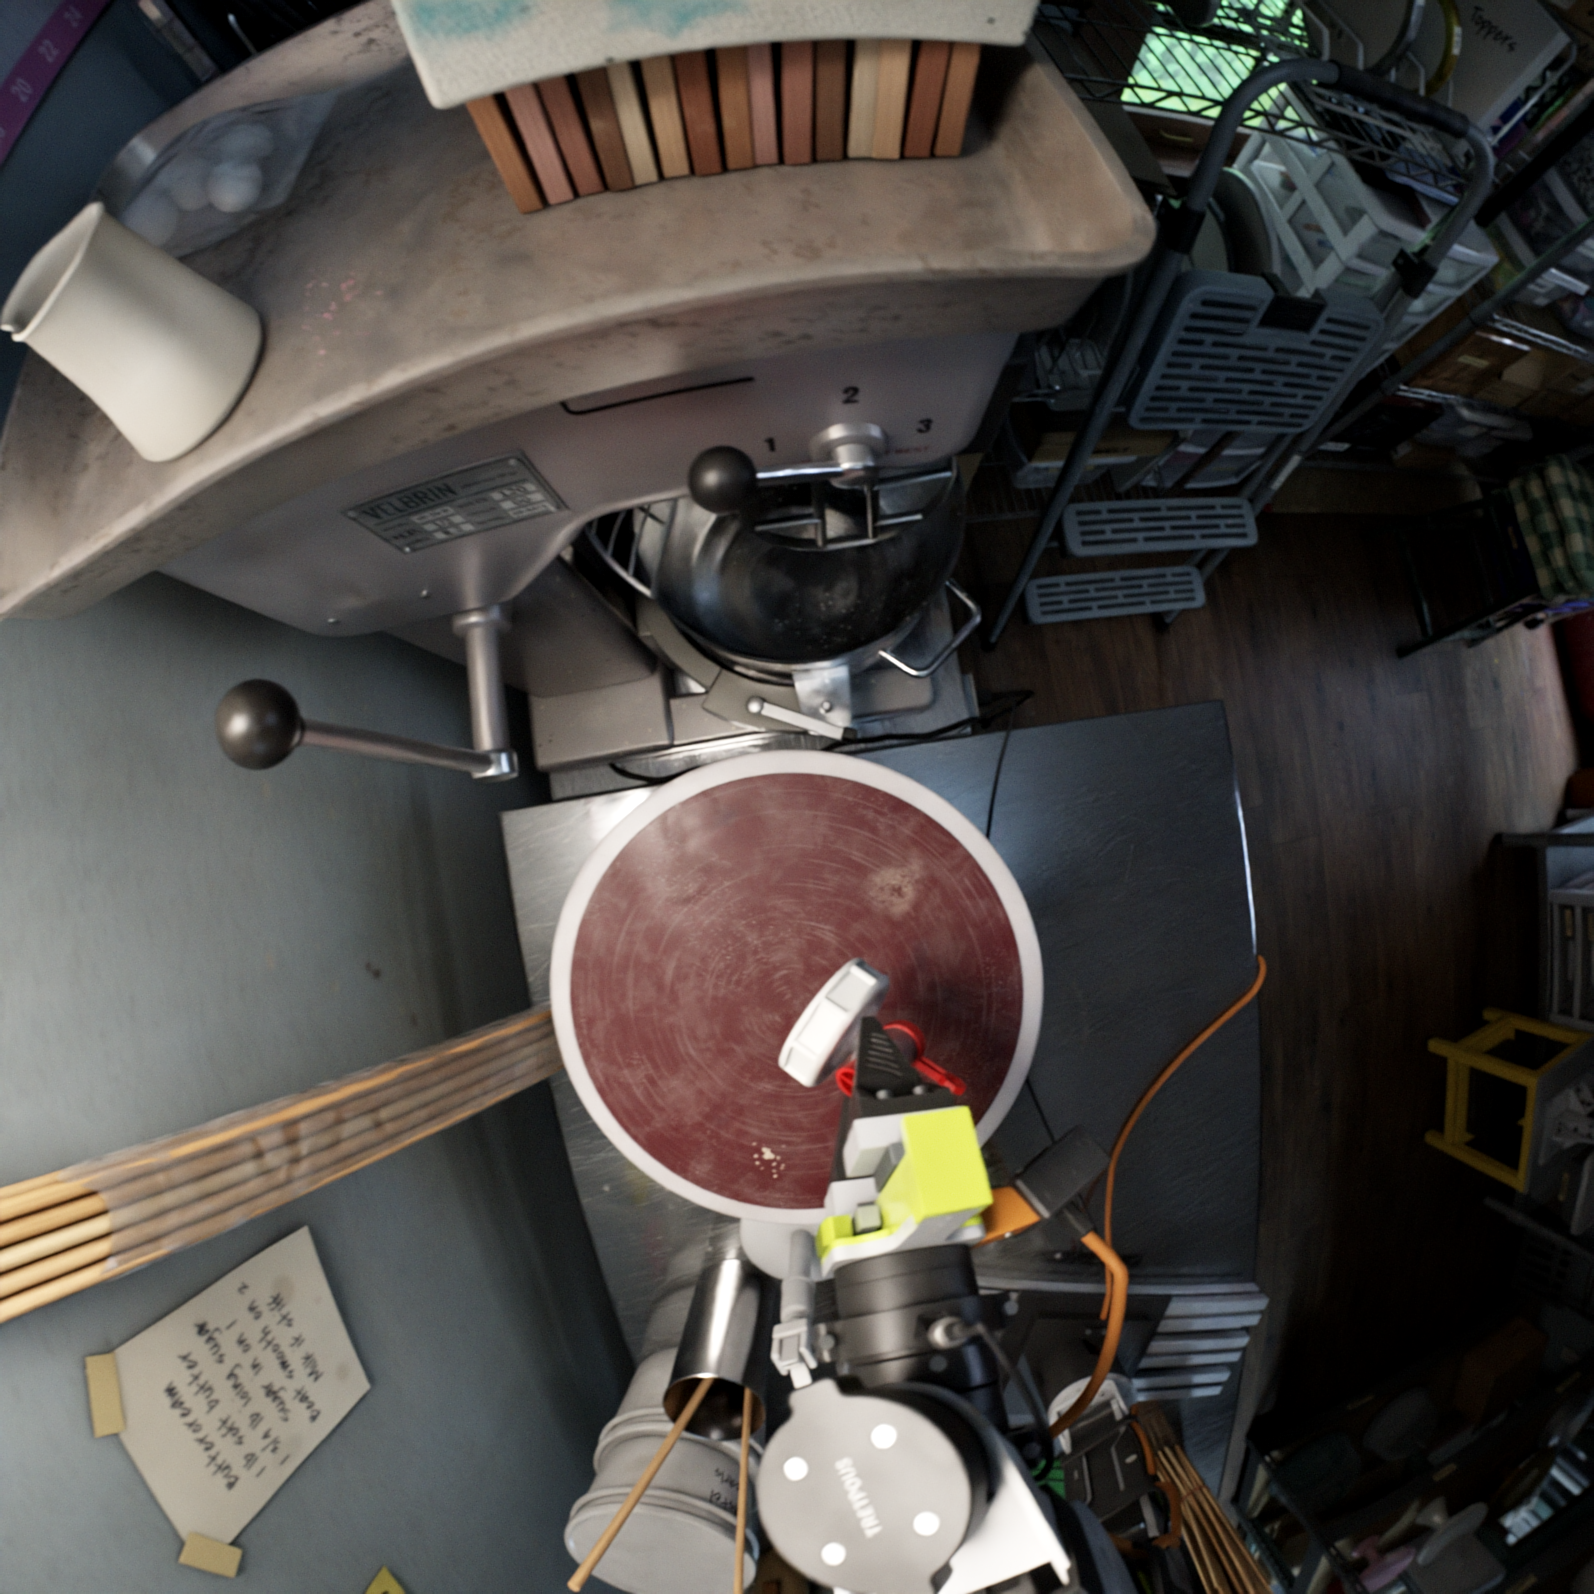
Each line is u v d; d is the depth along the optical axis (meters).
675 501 0.426
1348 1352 1.506
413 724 0.652
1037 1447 0.165
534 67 0.120
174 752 0.329
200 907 0.337
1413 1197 1.529
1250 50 0.592
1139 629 1.586
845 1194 0.281
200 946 0.331
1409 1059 1.546
